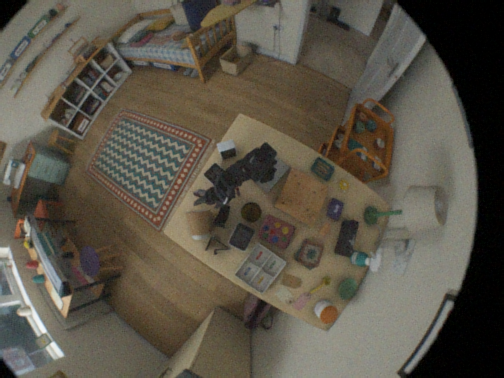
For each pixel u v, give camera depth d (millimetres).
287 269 616
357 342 322
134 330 1521
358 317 410
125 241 1729
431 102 283
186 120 1832
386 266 425
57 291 922
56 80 1498
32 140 1634
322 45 1679
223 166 745
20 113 1241
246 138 746
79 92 1780
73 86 1799
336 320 517
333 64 1593
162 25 1596
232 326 1186
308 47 1715
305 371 420
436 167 279
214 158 760
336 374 279
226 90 1806
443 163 235
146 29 1687
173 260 1586
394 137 663
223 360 753
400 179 534
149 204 1731
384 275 411
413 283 246
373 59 844
